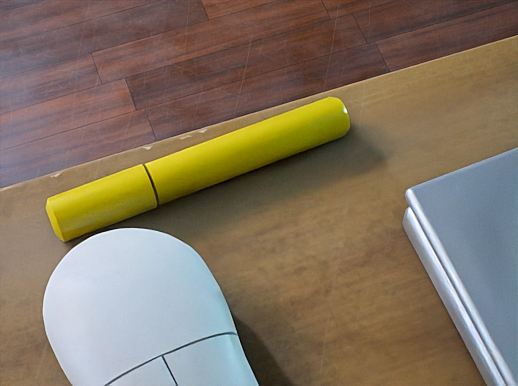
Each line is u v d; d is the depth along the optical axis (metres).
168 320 0.374
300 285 0.421
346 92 0.462
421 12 1.411
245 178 0.443
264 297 0.418
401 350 0.409
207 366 0.370
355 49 1.383
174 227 0.432
